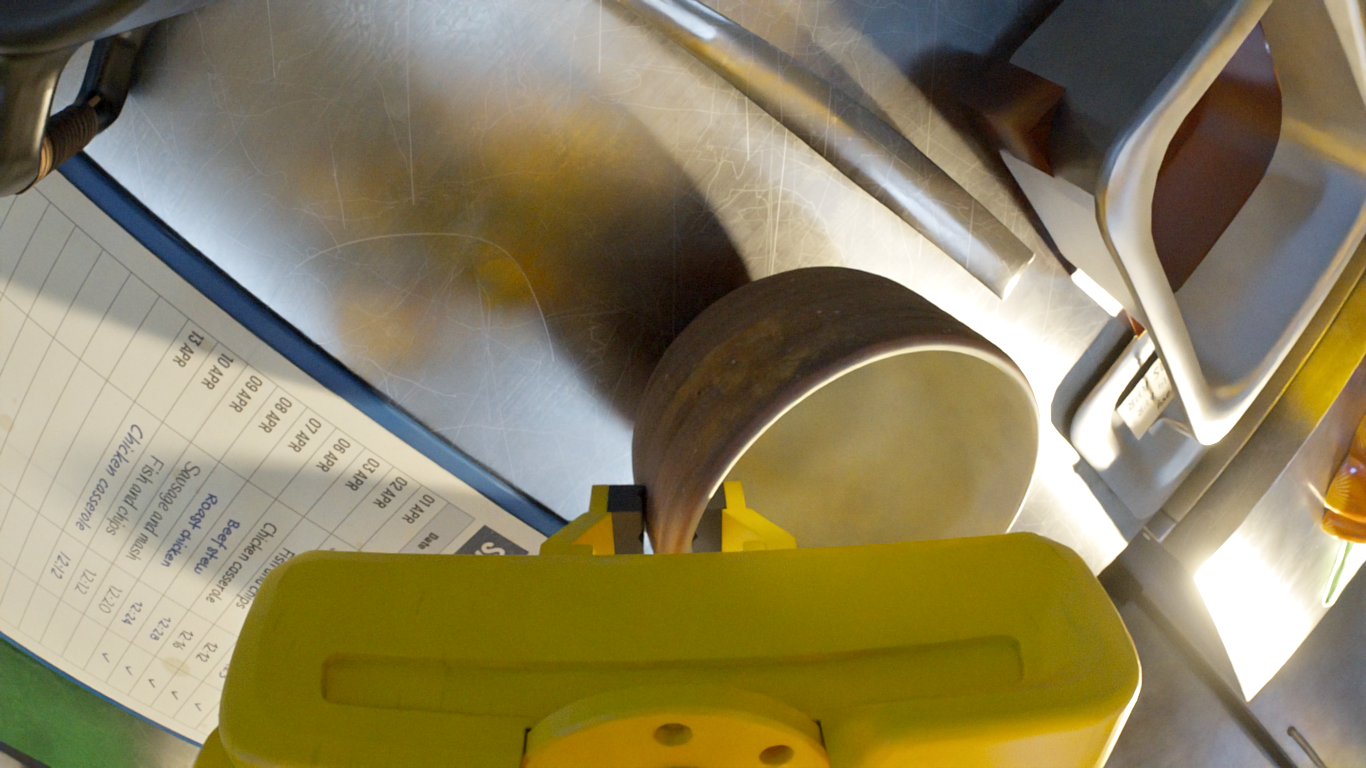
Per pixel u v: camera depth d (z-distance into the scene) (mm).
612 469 300
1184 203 270
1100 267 270
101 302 195
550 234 246
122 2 89
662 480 217
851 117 228
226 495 244
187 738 296
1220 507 458
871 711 128
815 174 265
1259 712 1653
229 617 269
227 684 136
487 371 262
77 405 206
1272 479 437
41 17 81
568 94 224
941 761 121
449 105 214
